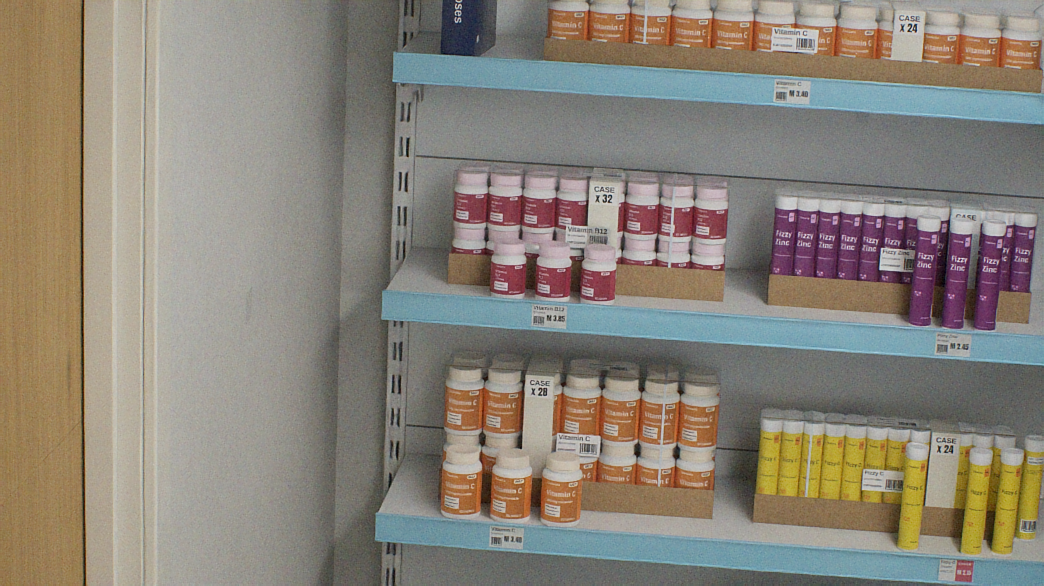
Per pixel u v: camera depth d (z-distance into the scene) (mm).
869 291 3004
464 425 3113
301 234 2990
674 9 2947
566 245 2976
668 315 2952
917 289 2930
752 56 2930
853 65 2922
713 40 2946
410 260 3173
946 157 3150
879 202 2992
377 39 3238
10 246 1919
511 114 3195
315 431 3203
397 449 3374
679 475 3115
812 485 3092
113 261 2138
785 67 2930
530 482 3061
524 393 3111
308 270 3060
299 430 3075
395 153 3220
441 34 2931
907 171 3161
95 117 2102
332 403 3334
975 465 2982
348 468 3405
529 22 3160
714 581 3340
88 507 2201
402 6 3166
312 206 3057
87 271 2140
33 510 2038
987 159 3145
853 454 3074
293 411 3020
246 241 2640
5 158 1888
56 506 2112
